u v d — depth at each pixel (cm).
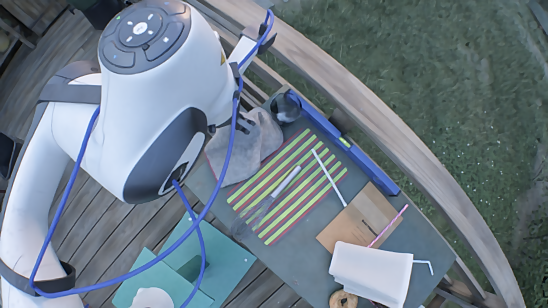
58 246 136.8
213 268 133.3
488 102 199.1
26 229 15.4
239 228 64.4
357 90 53.6
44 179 17.6
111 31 12.1
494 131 191.8
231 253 134.4
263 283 132.8
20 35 134.8
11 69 165.2
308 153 67.7
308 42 55.6
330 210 65.6
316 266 63.5
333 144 68.2
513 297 43.5
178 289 77.2
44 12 144.4
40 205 17.7
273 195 63.2
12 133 151.9
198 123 18.8
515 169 183.7
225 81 22.0
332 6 211.0
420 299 60.7
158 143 16.5
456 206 49.2
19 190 14.8
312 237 64.7
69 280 17.1
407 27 214.0
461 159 186.6
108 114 14.1
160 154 16.8
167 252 17.3
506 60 205.5
